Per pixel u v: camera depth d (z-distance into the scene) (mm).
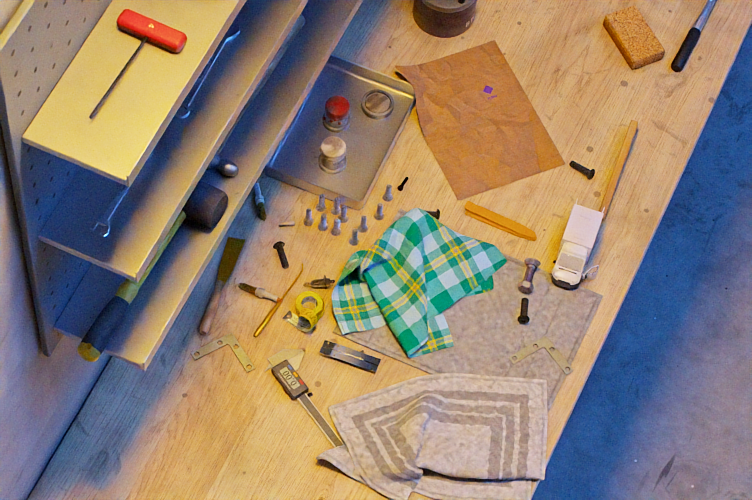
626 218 3177
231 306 3094
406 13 3345
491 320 3088
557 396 3037
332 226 3160
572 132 3247
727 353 4056
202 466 2977
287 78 2844
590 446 3959
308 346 3067
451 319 3087
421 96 3242
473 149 3227
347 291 3104
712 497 3916
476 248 3117
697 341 4066
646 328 4077
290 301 3100
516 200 3188
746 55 4382
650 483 3927
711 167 4251
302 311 3049
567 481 3926
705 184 4232
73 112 2259
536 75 3295
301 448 2992
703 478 3934
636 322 4083
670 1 3368
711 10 3362
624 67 3306
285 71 2849
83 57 2292
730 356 4053
